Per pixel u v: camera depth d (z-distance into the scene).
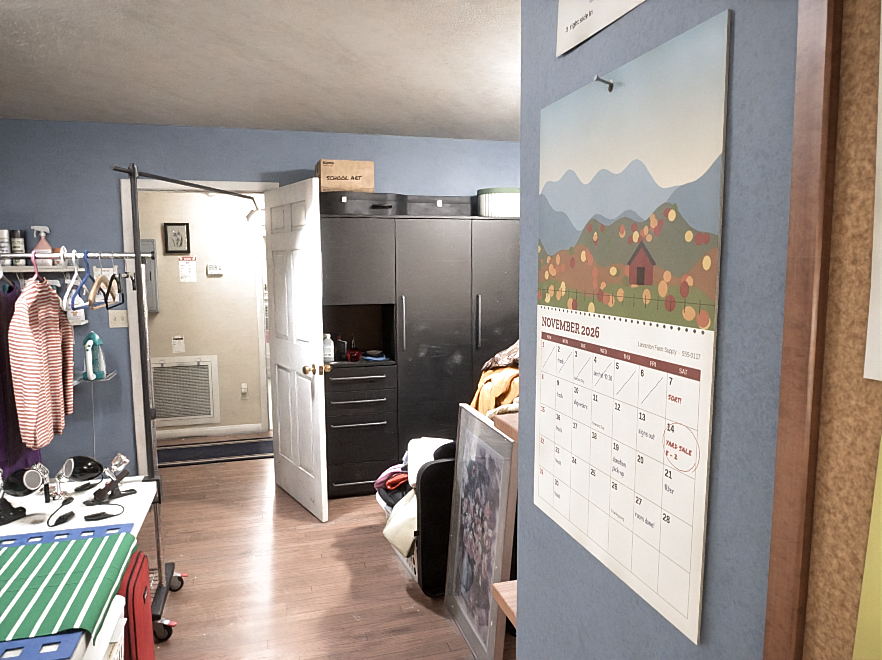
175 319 5.468
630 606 0.534
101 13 2.200
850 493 0.314
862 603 0.308
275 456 4.374
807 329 0.327
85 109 3.572
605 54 0.539
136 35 2.421
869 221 0.299
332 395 4.024
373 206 4.005
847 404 0.314
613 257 0.533
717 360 0.421
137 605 2.020
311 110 3.668
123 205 3.973
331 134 4.303
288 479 4.186
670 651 0.481
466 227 4.155
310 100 3.441
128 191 3.979
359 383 4.065
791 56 0.352
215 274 5.521
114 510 2.066
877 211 0.294
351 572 3.152
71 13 2.194
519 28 2.391
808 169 0.322
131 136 3.959
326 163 3.928
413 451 3.267
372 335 4.514
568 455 0.623
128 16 2.232
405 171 4.473
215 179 4.126
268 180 4.220
